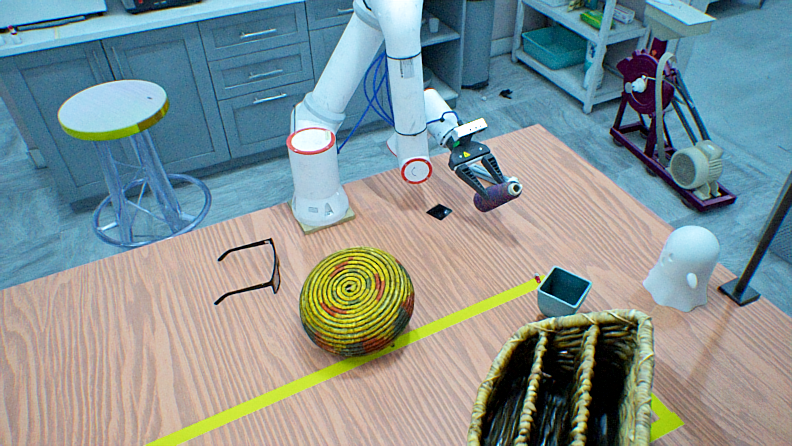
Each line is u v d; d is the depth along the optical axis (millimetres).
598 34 3270
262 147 3113
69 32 2423
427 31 3324
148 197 3007
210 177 3127
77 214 2915
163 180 2197
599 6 3571
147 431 1092
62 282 1383
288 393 1146
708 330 1243
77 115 1987
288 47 2846
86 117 1976
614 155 3210
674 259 1235
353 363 1196
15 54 2359
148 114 1984
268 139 3101
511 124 3468
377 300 1144
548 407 1093
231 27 2677
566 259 1409
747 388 1137
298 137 1421
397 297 1153
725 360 1186
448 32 3308
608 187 1616
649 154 3069
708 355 1196
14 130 3517
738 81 3804
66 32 2424
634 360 949
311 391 1149
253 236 1492
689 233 1222
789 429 1072
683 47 3257
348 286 1308
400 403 1125
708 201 2800
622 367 1035
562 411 1091
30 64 2403
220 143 2991
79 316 1304
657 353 1201
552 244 1449
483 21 3522
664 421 1088
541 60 3820
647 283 1330
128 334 1264
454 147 1450
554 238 1466
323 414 1111
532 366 1011
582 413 881
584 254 1421
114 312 1311
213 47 2687
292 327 1269
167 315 1301
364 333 1119
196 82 2749
